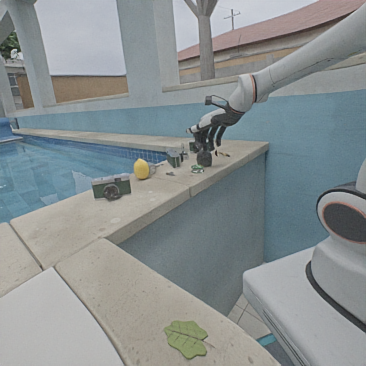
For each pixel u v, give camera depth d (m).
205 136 0.851
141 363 0.249
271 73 0.503
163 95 1.657
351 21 0.355
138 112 1.906
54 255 0.439
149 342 0.264
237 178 1.022
